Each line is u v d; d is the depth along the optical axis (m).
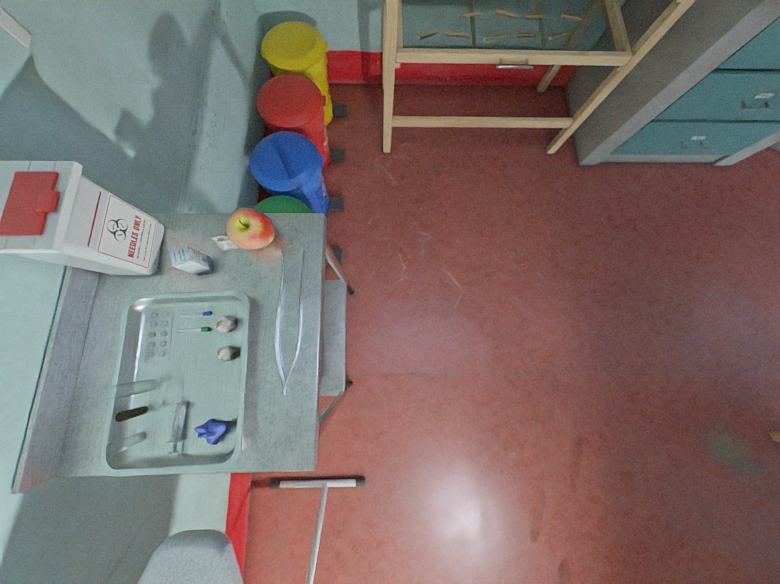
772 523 1.167
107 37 0.554
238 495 1.053
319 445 1.190
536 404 1.246
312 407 0.483
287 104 1.097
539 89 1.598
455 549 1.120
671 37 1.030
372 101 1.575
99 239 0.411
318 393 0.492
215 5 0.924
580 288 1.368
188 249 0.470
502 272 1.376
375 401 1.233
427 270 1.369
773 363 1.311
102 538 0.538
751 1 0.809
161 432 0.466
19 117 0.417
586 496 1.172
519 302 1.345
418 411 1.228
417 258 1.381
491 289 1.356
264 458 0.464
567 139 1.552
